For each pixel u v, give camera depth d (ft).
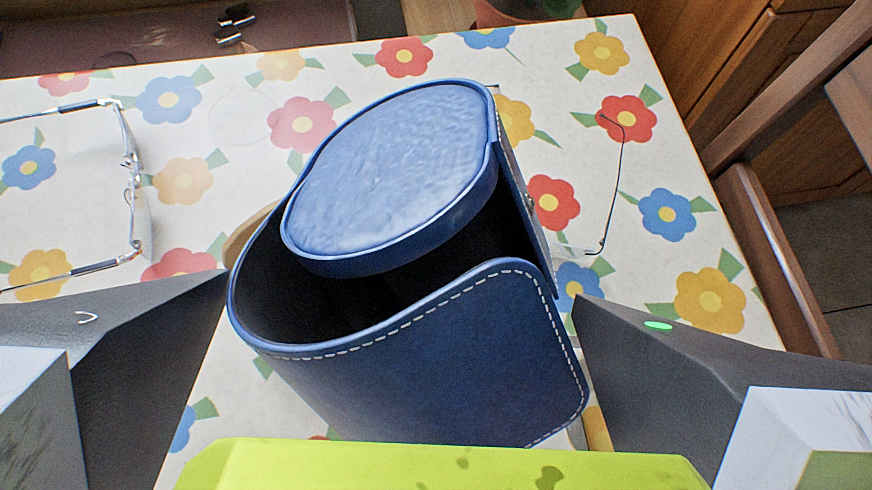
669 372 0.281
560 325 0.342
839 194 4.063
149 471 0.279
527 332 0.335
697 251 1.419
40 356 0.191
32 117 1.478
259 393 1.216
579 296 0.415
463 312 0.310
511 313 0.322
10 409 0.168
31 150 1.437
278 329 0.424
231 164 1.451
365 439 0.377
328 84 1.577
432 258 0.418
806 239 4.296
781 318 1.595
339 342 0.302
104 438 0.229
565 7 2.278
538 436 0.396
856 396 0.222
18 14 2.911
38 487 0.186
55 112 1.371
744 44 2.321
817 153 3.371
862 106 1.315
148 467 0.277
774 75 2.526
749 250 1.689
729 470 0.230
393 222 0.366
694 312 1.349
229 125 1.501
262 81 1.569
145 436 0.271
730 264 1.409
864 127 1.315
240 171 1.444
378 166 0.428
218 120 1.506
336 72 1.596
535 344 0.343
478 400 0.354
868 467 0.192
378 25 3.587
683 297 1.364
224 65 1.585
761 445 0.212
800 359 0.275
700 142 2.947
